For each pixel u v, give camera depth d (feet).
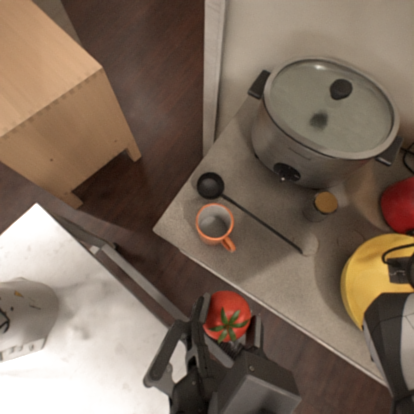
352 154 1.737
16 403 1.965
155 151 5.210
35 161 3.386
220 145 2.438
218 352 3.544
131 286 4.438
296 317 1.999
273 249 2.153
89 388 1.998
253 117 2.533
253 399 0.573
